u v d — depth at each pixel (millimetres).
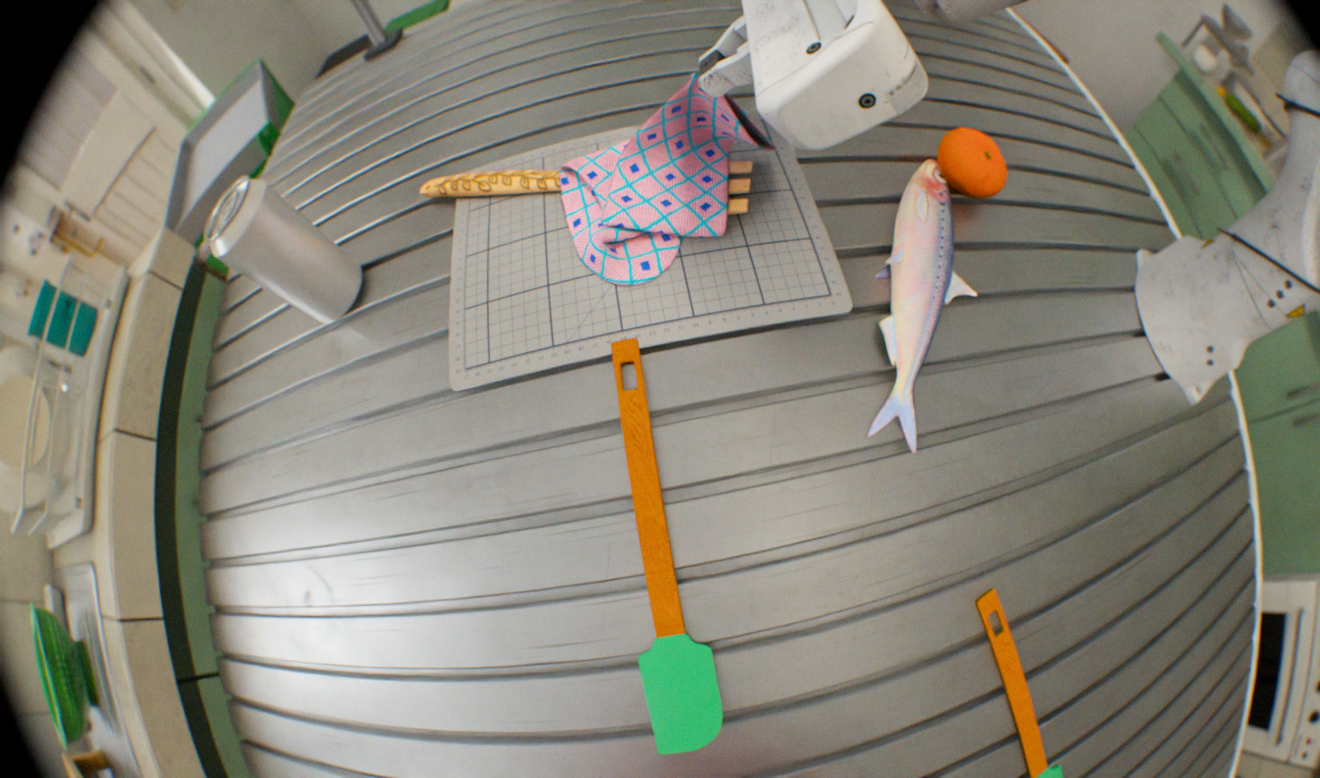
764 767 245
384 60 406
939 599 264
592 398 294
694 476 283
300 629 264
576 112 349
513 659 262
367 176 350
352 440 293
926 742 243
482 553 276
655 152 294
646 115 345
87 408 191
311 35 848
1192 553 254
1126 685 236
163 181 577
